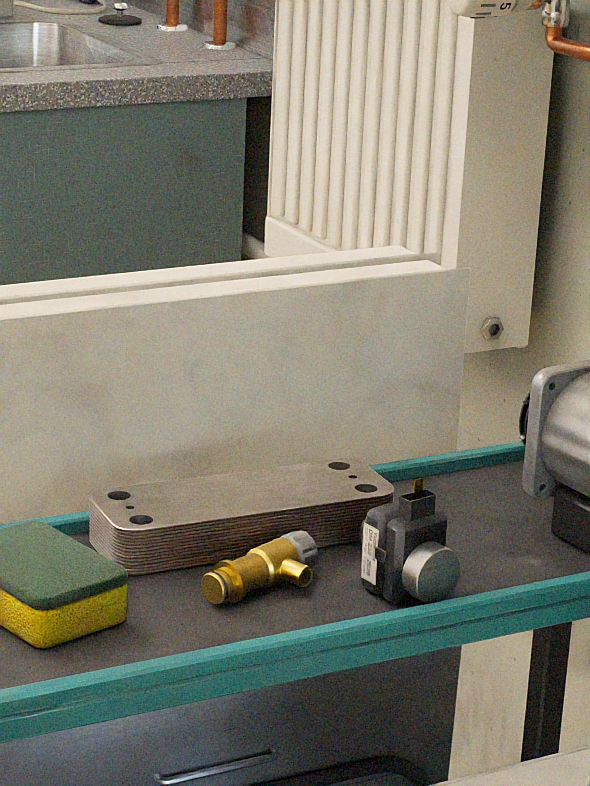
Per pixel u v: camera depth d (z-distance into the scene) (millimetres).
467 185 1826
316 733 1393
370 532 1136
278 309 1319
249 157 2519
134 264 2337
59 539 1128
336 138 2025
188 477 1329
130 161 2290
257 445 1347
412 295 1368
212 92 2304
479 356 2077
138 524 1171
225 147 2344
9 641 1072
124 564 1156
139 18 2635
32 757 1282
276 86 2149
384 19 1917
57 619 1062
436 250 1877
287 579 1142
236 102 2331
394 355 1377
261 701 1358
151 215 2327
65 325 1246
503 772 1104
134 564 1156
